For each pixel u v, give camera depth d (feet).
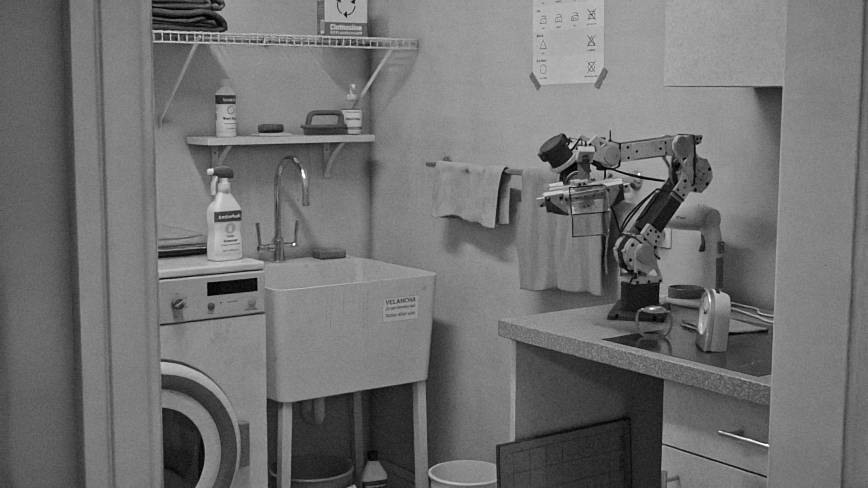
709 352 8.038
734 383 7.377
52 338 3.204
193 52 11.888
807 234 5.368
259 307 10.620
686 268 10.354
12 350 3.146
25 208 3.127
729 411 7.596
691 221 9.666
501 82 12.177
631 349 8.137
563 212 8.579
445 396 13.345
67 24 3.101
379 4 13.840
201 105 12.926
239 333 10.547
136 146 3.260
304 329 11.712
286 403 11.788
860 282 5.200
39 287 3.170
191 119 12.877
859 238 5.177
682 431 7.931
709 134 10.043
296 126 13.621
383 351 12.304
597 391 9.817
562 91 11.457
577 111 11.310
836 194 5.232
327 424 14.280
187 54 12.773
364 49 14.034
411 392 13.879
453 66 12.799
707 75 8.697
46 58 3.118
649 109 10.569
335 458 13.004
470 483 11.943
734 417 7.567
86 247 3.175
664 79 9.034
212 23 11.919
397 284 12.269
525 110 11.909
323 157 13.861
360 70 14.032
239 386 10.601
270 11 13.283
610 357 8.239
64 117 3.161
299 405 14.028
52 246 3.178
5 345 3.134
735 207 9.877
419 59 13.286
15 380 3.159
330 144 13.903
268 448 13.848
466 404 13.042
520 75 11.932
